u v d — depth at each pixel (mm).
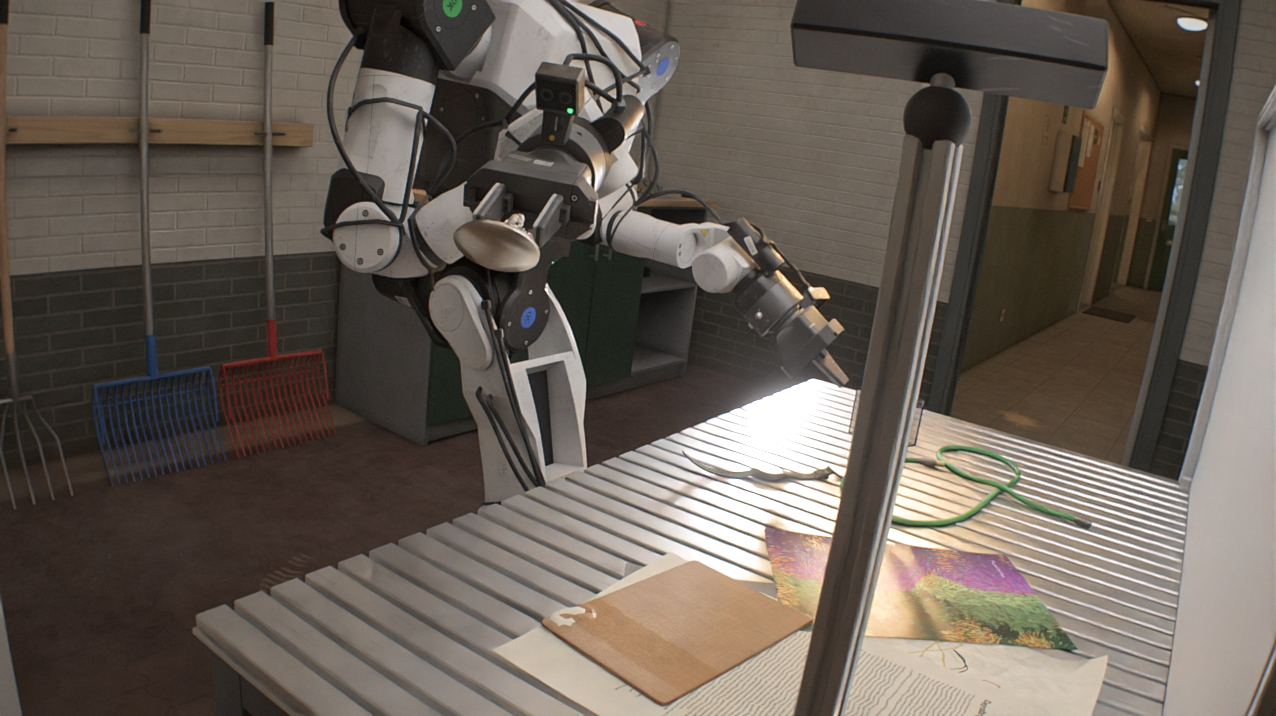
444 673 678
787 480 1181
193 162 2788
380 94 959
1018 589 924
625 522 992
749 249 1340
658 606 812
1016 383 5301
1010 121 5079
